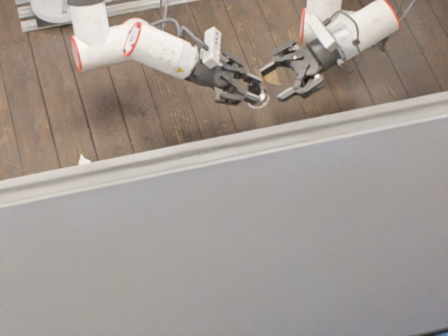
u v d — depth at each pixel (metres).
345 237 1.831
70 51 2.694
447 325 2.231
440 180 1.755
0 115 2.576
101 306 1.817
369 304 2.062
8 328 1.801
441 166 1.721
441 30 2.725
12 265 1.649
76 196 1.545
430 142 1.657
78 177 1.563
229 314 1.954
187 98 2.602
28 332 1.828
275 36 2.718
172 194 1.600
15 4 2.791
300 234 1.786
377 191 1.735
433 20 2.745
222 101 2.333
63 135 2.539
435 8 2.770
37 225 1.580
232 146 1.593
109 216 1.606
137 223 1.640
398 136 1.622
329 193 1.705
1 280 1.676
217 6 2.781
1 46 2.706
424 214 1.833
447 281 2.064
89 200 1.561
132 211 1.611
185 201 1.624
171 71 2.311
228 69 2.362
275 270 1.864
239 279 1.859
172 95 2.608
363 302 2.049
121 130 2.547
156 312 1.881
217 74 2.348
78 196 1.546
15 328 1.807
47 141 2.529
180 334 1.971
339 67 2.656
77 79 2.640
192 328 1.963
